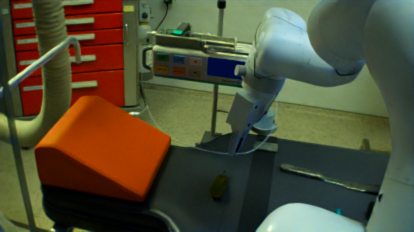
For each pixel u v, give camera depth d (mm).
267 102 821
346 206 897
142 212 865
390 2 301
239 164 1016
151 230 879
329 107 3080
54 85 1228
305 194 929
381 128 2988
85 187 884
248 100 762
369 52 320
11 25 2228
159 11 3023
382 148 2761
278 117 3054
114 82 2541
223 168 999
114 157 914
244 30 2961
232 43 1024
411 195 257
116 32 2406
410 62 269
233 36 2996
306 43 647
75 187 890
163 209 871
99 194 887
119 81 2547
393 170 279
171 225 837
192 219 847
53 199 898
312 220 292
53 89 1235
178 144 2701
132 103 2623
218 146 1078
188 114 3028
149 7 2736
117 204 878
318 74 659
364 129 2965
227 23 2963
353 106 3037
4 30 2223
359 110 3040
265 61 646
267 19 708
